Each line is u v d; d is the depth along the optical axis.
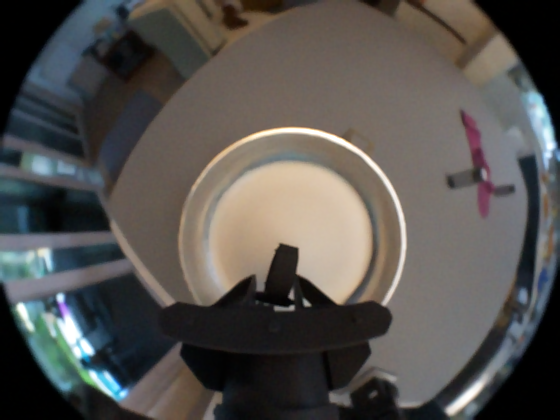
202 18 0.347
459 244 0.232
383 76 0.264
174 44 0.517
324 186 0.257
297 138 0.219
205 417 0.251
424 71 0.256
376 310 0.062
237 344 0.052
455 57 0.303
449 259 0.234
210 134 0.284
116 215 0.296
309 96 0.273
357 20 0.279
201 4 0.294
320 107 0.271
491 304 0.189
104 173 1.295
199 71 0.299
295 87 0.277
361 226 0.249
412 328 0.232
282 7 1.256
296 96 0.275
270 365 0.054
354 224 0.250
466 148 0.238
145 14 0.217
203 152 0.282
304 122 0.271
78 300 0.845
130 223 0.290
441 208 0.242
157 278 0.279
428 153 0.250
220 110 0.285
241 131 0.279
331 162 0.243
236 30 0.727
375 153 0.259
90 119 1.454
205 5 0.303
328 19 0.285
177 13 0.247
